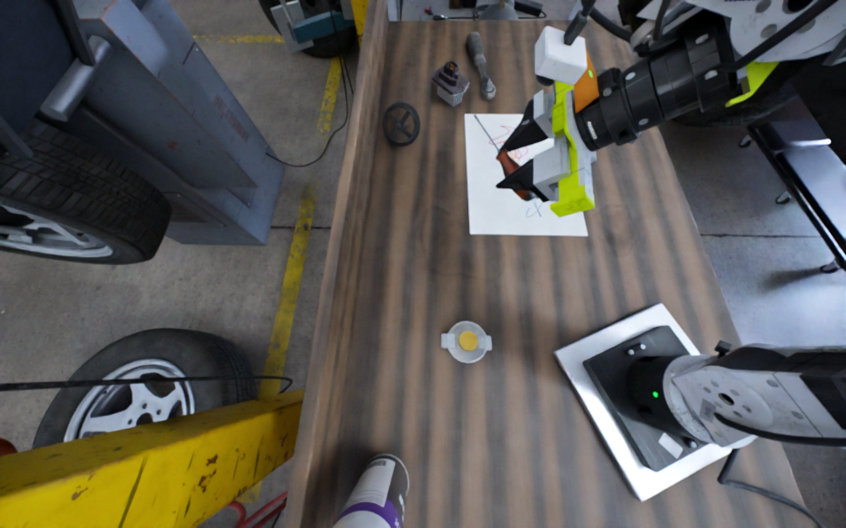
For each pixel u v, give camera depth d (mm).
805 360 217
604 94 225
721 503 336
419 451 363
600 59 638
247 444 376
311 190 1581
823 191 1395
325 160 1660
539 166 274
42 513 172
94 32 522
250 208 1318
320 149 1692
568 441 363
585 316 423
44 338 1302
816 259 1364
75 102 487
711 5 167
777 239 1408
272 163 1498
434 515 338
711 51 179
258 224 1384
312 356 296
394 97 606
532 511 337
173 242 1476
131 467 225
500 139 555
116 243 739
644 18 206
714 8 166
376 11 538
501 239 474
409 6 1172
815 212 1377
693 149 1631
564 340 410
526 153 540
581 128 251
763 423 227
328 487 315
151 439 269
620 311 424
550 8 2173
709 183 1541
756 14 152
